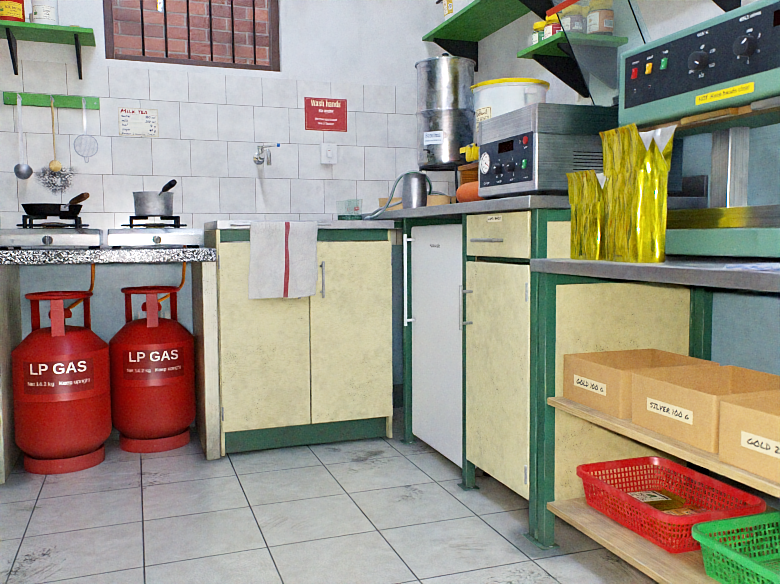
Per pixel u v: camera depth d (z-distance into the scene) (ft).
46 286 9.333
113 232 8.275
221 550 6.095
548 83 8.523
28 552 6.123
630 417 5.301
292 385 8.812
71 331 8.226
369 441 9.255
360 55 10.495
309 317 8.865
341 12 10.361
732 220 4.710
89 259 7.899
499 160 6.636
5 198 9.090
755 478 4.017
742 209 4.632
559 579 5.547
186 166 9.774
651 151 4.902
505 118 6.513
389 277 9.134
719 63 4.838
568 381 5.906
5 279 8.216
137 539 6.341
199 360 9.074
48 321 9.369
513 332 6.440
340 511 6.920
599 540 5.384
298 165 10.276
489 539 6.268
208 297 8.408
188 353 9.051
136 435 8.847
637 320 6.464
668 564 4.931
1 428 7.791
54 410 7.984
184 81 9.694
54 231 8.089
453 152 9.605
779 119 5.464
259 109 10.044
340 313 8.951
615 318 6.385
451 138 9.584
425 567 5.750
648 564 4.929
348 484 7.666
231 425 8.599
